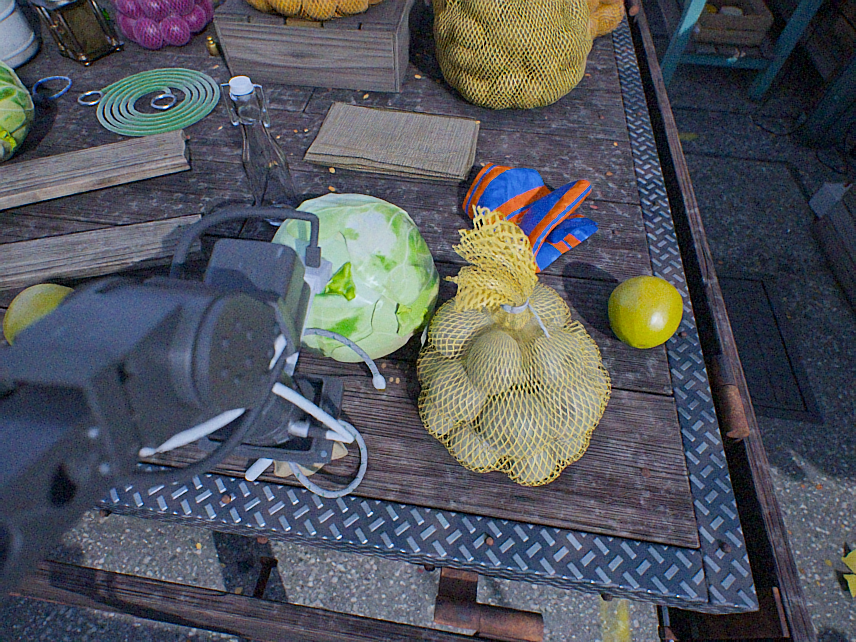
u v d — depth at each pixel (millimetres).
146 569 1163
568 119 862
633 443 509
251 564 1171
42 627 1093
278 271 292
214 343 201
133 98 880
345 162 765
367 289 431
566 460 457
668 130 930
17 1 1136
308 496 475
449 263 665
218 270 292
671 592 428
